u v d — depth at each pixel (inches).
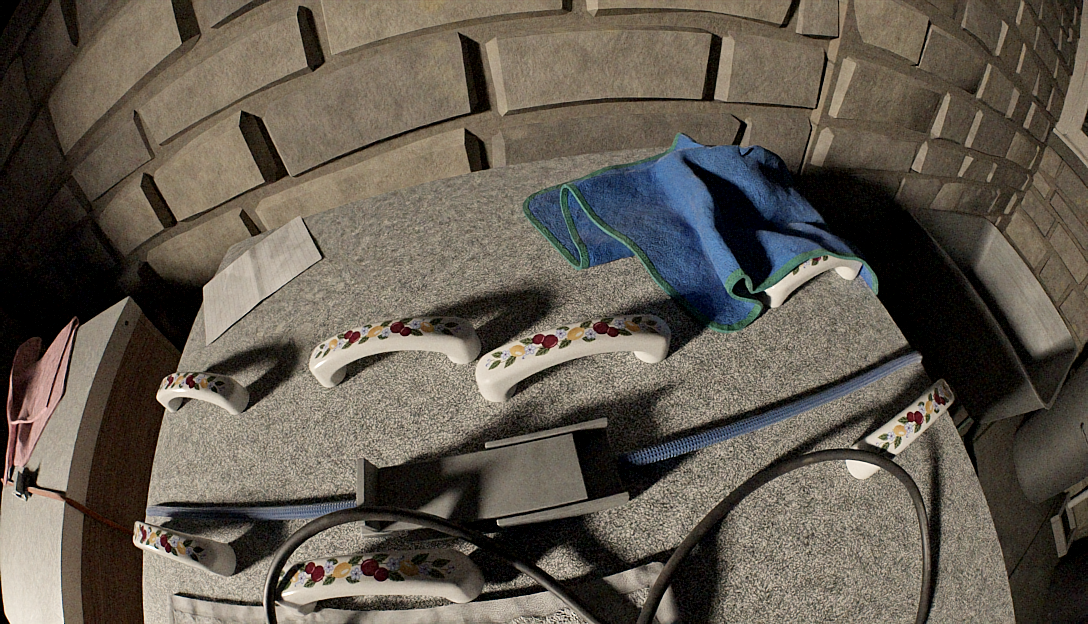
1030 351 25.84
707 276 8.55
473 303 8.44
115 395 8.65
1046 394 15.43
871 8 13.67
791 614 4.42
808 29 16.07
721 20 16.28
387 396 7.12
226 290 9.36
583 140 20.92
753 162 9.58
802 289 8.37
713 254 7.66
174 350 13.22
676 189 9.83
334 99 15.46
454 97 17.18
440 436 6.61
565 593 4.71
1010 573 21.30
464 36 15.28
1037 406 14.49
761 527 5.37
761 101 20.13
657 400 6.89
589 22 15.90
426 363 7.55
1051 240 27.33
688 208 9.52
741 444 6.27
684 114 21.08
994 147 23.02
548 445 5.87
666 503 5.78
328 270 9.45
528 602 4.80
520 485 5.50
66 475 4.83
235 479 5.91
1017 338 28.12
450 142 19.34
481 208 10.56
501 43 15.67
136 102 9.71
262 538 5.26
